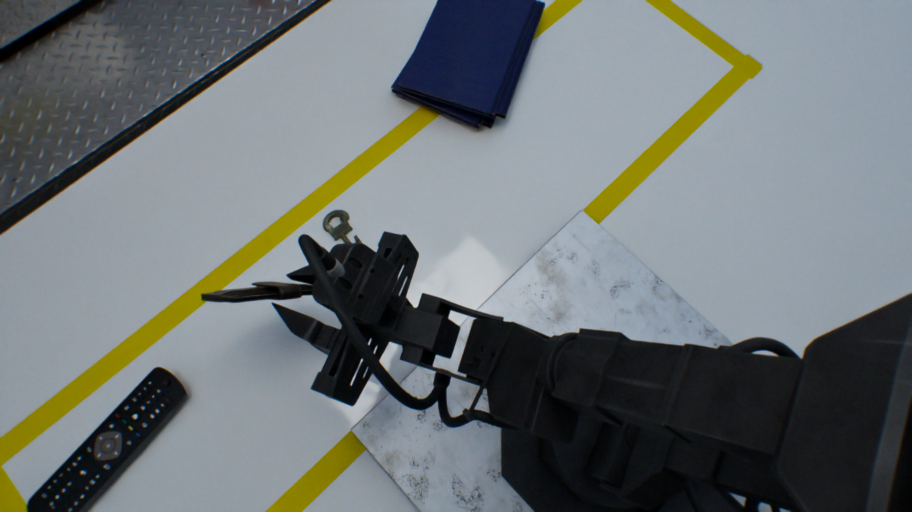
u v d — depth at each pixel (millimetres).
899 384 172
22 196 944
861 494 164
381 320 408
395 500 556
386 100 712
